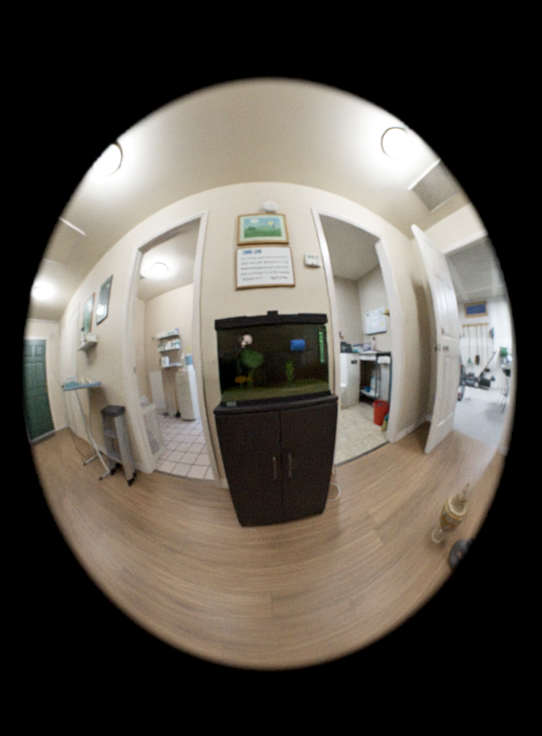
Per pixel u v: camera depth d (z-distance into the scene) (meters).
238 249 0.772
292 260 0.806
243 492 0.559
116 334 0.738
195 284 0.777
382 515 0.448
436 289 0.487
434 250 0.428
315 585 0.239
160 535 0.388
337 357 0.882
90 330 0.654
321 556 0.377
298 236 0.800
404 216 0.580
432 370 1.005
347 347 2.464
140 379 2.213
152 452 1.078
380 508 0.500
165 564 0.238
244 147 0.346
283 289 0.833
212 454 0.878
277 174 0.631
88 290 0.583
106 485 0.455
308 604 0.157
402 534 0.260
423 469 0.535
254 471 0.551
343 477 0.885
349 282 2.526
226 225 0.752
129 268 0.675
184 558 0.323
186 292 2.333
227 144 0.291
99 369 0.733
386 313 1.707
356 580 0.188
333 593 0.175
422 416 1.075
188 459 1.219
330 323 0.873
